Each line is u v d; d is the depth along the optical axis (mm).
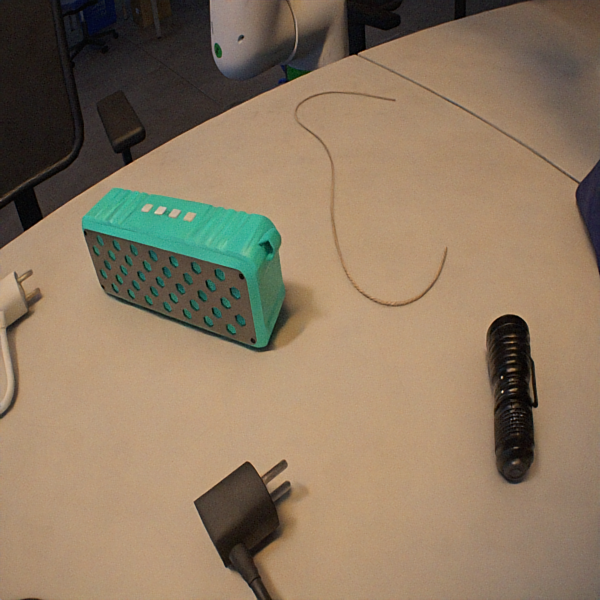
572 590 224
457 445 302
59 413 352
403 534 270
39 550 277
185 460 318
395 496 286
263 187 514
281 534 280
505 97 610
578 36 804
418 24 3147
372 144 547
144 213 375
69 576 266
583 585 224
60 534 286
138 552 277
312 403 338
